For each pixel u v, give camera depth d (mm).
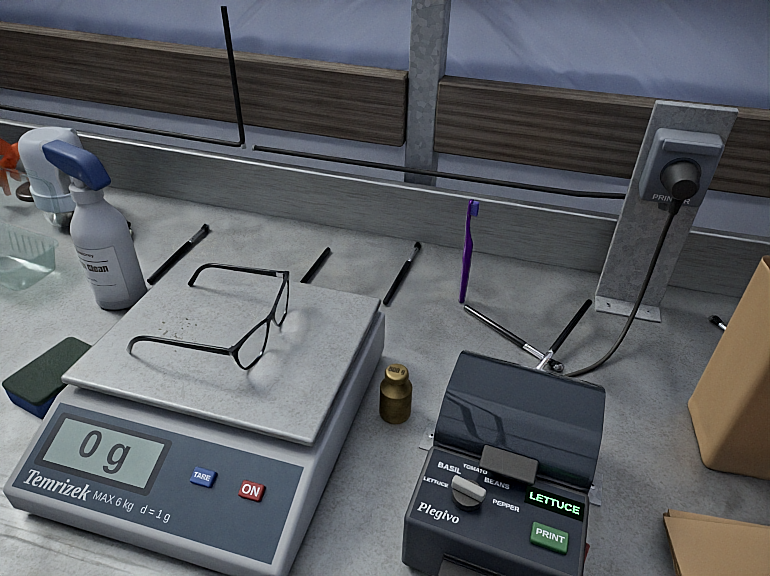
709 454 635
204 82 986
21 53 1058
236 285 726
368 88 910
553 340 802
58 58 1042
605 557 562
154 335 651
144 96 1037
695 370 763
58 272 901
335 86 924
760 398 569
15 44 1051
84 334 792
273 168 989
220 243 975
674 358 780
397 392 657
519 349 787
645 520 593
